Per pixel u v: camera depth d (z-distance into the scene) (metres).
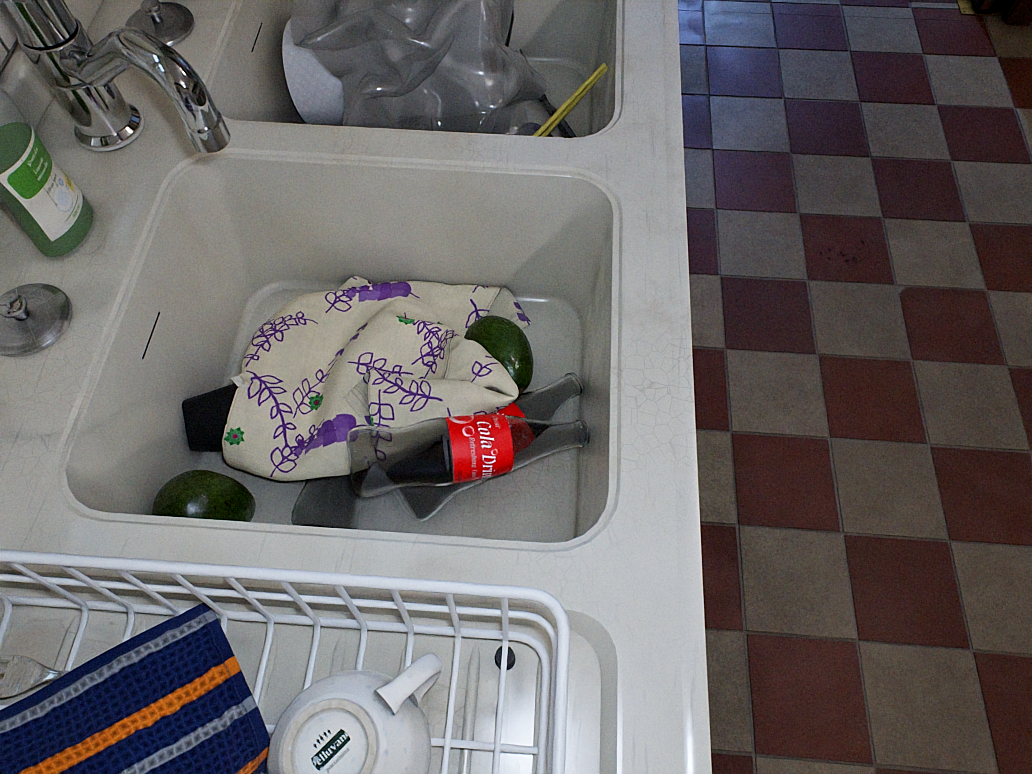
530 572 0.498
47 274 0.615
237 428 0.667
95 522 0.516
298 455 0.673
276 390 0.679
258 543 0.508
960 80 2.018
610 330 0.596
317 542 0.508
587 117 0.947
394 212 0.725
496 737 0.442
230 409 0.665
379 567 0.500
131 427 0.616
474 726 0.468
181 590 0.432
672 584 0.494
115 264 0.620
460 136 0.688
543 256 0.762
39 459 0.538
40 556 0.392
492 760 0.459
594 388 0.657
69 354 0.579
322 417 0.686
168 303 0.664
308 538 0.510
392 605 0.427
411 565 0.500
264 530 0.516
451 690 0.454
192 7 0.775
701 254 1.748
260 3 0.827
